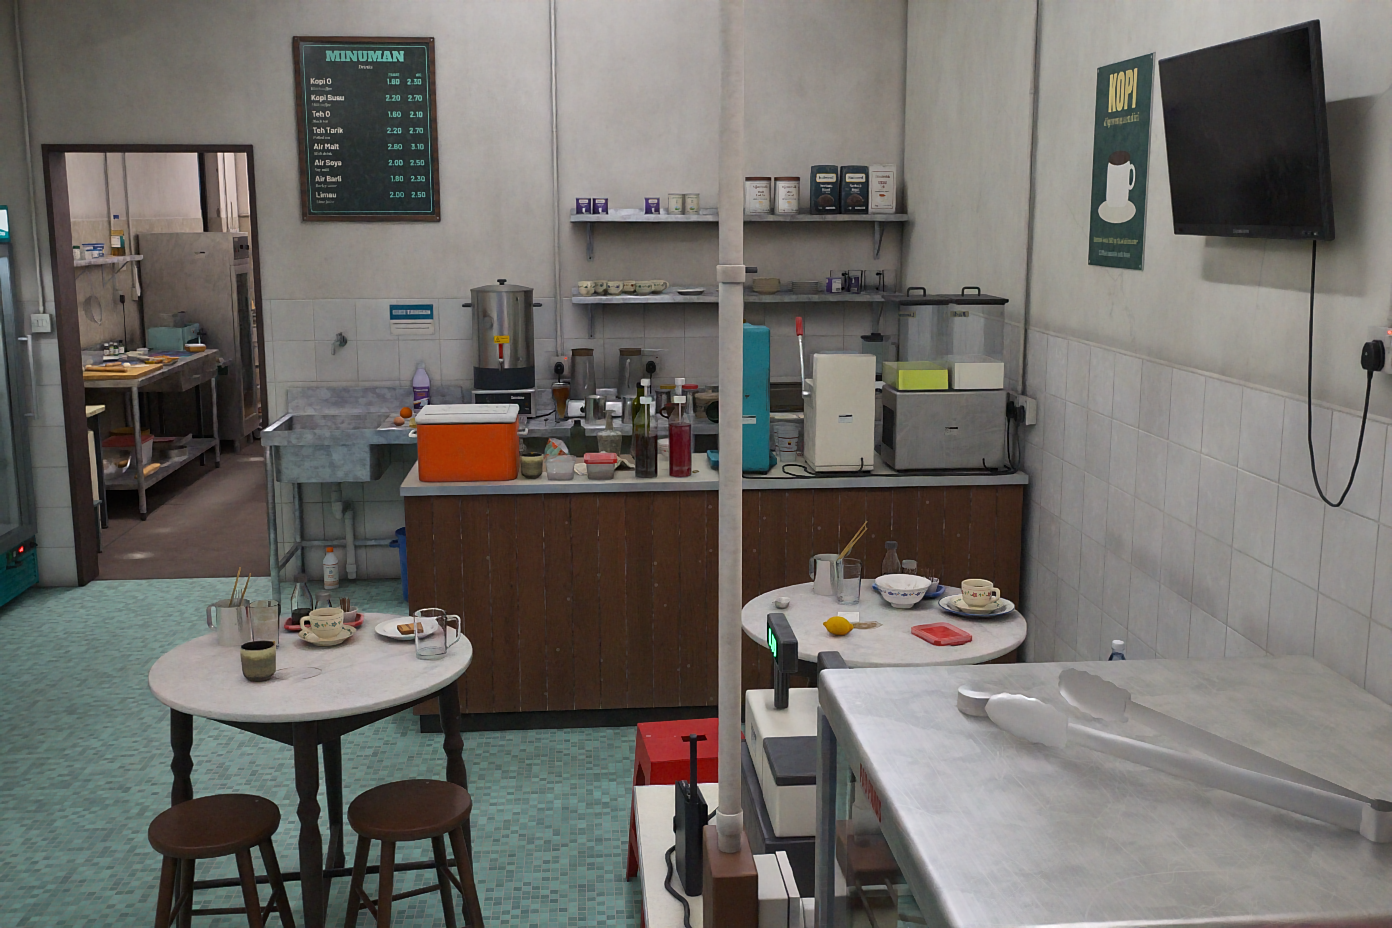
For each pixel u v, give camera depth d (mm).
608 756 4623
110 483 8154
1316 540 2976
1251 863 745
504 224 6608
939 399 4810
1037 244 4775
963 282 5705
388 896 3098
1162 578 3773
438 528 4677
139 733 4834
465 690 4785
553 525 4709
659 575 4773
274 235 6526
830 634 3499
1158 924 685
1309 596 3009
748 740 2086
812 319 6811
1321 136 2732
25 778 4453
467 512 4676
